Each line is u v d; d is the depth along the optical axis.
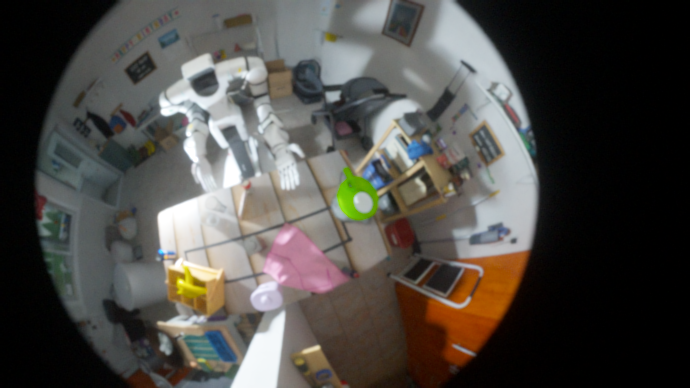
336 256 0.623
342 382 0.262
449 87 0.376
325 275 0.588
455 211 0.611
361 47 0.900
